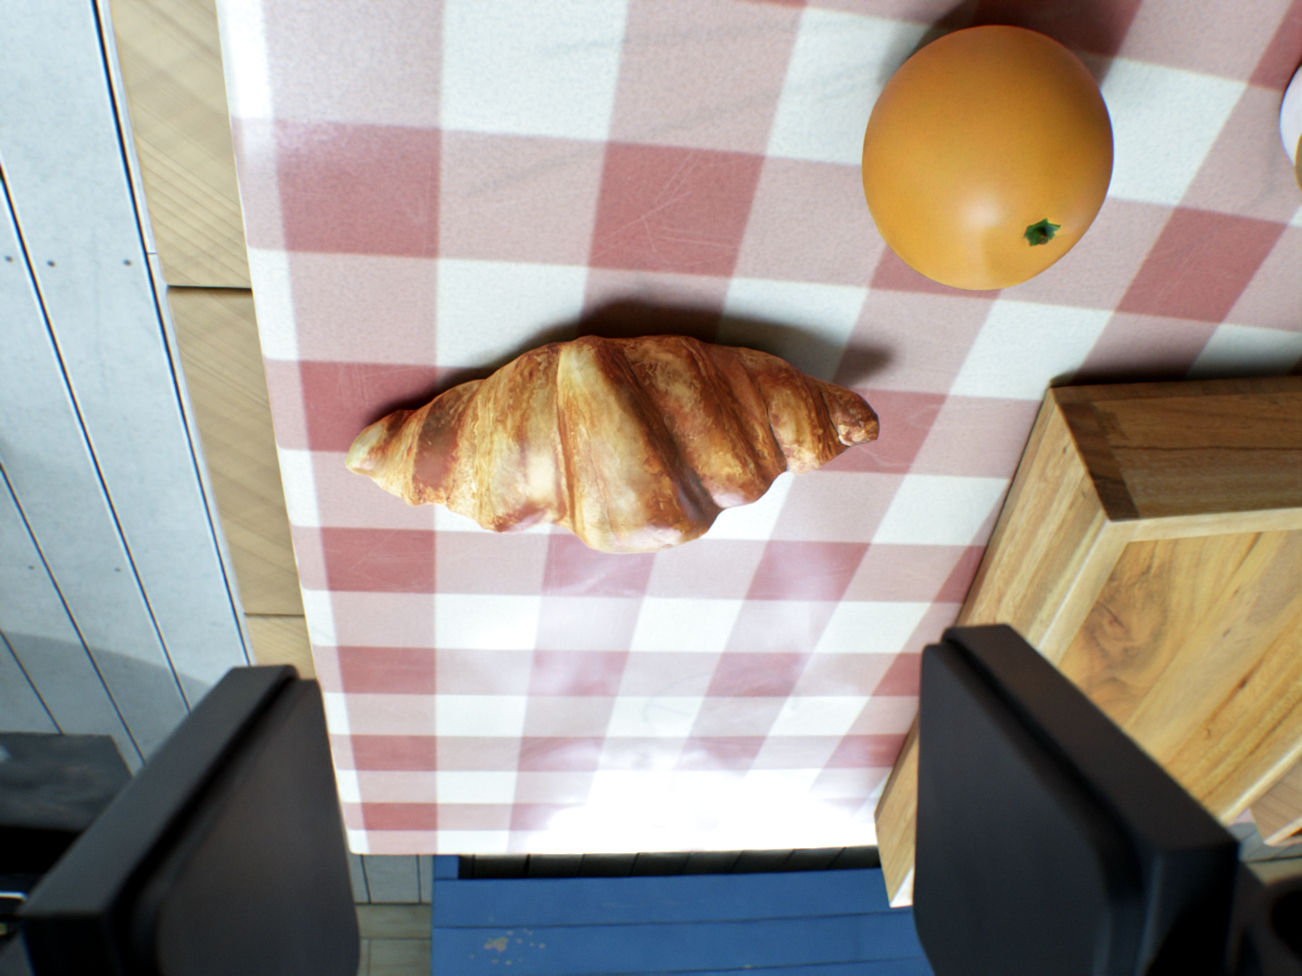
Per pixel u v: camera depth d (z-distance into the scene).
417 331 0.263
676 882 2.579
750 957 2.486
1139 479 0.268
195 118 0.249
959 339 0.278
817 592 0.370
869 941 2.549
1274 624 0.395
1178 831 0.055
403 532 0.326
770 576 0.360
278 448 0.294
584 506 0.260
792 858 2.760
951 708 0.083
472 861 2.611
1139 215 0.248
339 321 0.258
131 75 0.238
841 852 2.758
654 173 0.232
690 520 0.265
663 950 2.468
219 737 0.074
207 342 0.307
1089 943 0.058
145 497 1.437
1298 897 0.053
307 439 0.290
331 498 0.311
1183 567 0.356
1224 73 0.218
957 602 0.382
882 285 0.262
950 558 0.359
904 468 0.319
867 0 0.202
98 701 1.871
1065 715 0.071
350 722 0.420
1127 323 0.277
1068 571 0.284
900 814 0.475
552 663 0.394
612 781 0.482
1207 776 0.459
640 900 2.538
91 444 1.346
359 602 0.354
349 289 0.250
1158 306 0.273
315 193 0.228
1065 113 0.180
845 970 2.495
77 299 1.158
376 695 0.404
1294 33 0.210
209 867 0.063
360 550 0.331
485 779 0.470
